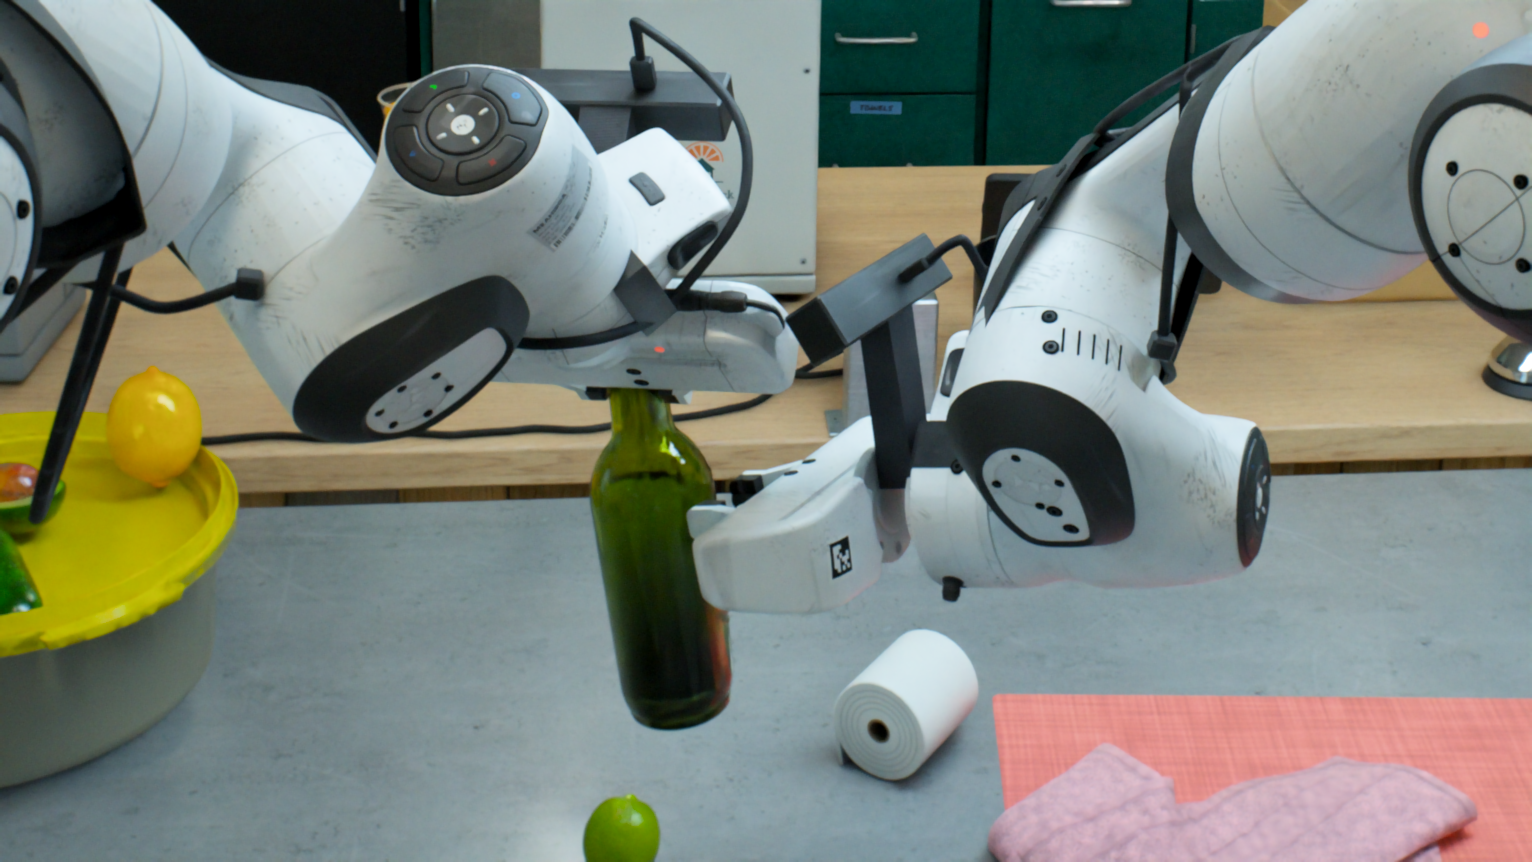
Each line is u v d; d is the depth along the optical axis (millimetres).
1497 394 2124
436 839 1458
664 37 1167
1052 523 1080
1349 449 2056
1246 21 3948
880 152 3929
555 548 1826
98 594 1435
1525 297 728
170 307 987
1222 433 1097
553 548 1826
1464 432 2066
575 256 1034
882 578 1796
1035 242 1113
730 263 2249
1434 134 752
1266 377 2144
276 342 991
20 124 663
